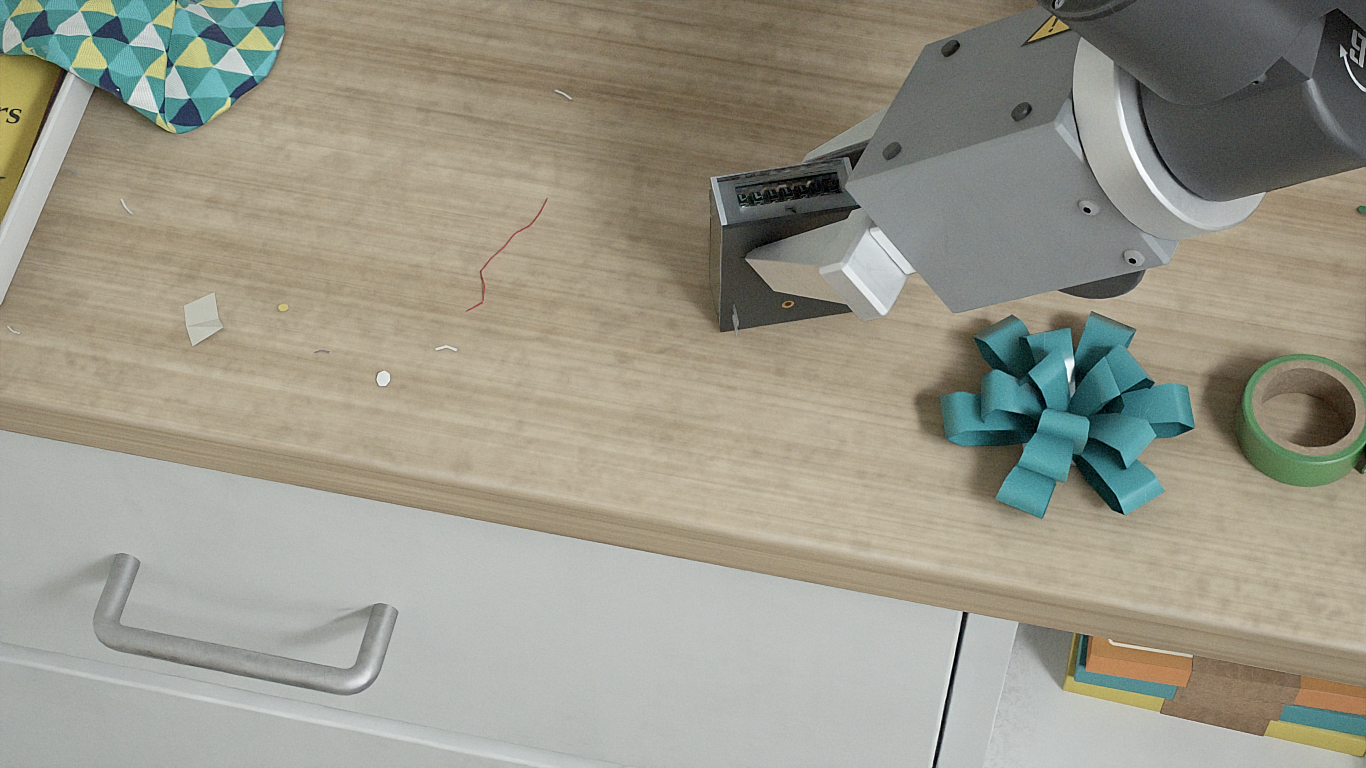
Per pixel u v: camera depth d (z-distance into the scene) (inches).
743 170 35.25
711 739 39.09
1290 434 33.00
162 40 35.39
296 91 35.98
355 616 38.13
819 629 35.36
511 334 33.80
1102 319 33.38
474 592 36.64
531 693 39.08
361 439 32.93
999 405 32.25
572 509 32.60
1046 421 31.99
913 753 38.01
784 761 39.20
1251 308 34.05
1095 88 27.42
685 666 37.19
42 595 39.87
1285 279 34.30
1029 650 43.61
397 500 33.39
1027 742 42.70
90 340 33.73
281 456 33.06
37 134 35.22
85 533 37.71
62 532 37.85
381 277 34.28
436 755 41.84
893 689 36.40
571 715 39.44
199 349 33.66
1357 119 26.26
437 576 36.47
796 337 33.78
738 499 32.47
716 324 33.89
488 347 33.69
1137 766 42.47
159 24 35.55
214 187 35.08
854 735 37.92
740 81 36.09
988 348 33.42
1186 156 27.20
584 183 35.13
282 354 33.62
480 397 33.27
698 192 35.05
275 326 33.86
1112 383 32.16
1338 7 25.06
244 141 35.50
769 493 32.51
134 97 34.90
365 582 37.11
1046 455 31.87
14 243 33.98
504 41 36.47
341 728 41.75
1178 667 41.47
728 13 36.76
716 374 33.47
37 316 33.93
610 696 38.57
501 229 34.71
